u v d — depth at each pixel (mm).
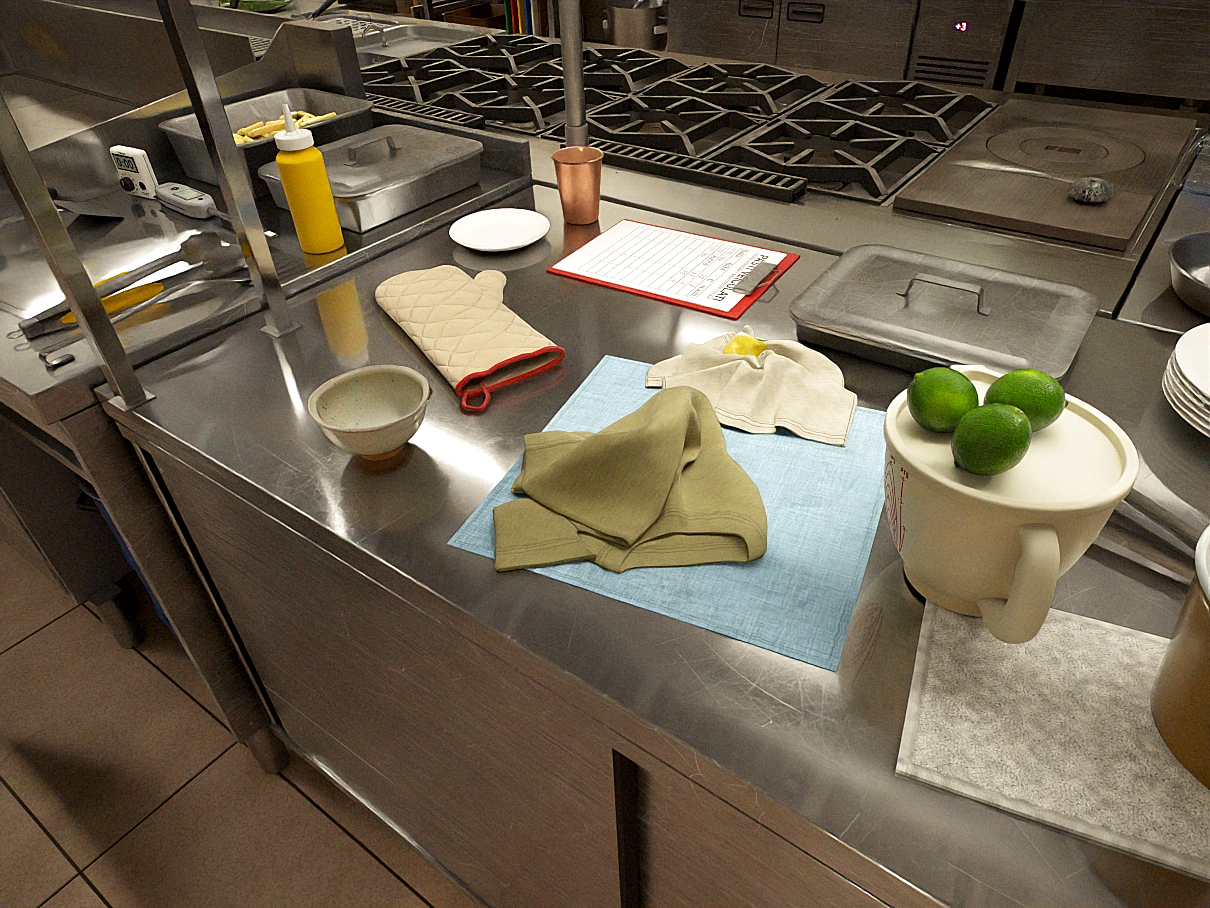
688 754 596
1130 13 2836
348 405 896
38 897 1391
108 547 1720
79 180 1462
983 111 1820
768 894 691
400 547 768
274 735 1504
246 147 1390
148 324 1097
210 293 1166
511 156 1516
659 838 765
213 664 1320
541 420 926
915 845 532
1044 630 662
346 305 1168
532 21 4364
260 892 1381
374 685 972
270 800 1510
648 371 985
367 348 1068
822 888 632
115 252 1291
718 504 778
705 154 1663
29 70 2264
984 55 3151
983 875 517
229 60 1694
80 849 1453
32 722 1665
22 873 1424
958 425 594
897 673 638
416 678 872
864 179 1487
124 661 1778
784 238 1295
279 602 1027
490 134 1529
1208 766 545
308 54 1663
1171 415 894
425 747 978
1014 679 626
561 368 1013
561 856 889
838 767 577
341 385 883
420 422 853
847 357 1012
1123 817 540
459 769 945
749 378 911
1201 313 1067
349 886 1383
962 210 1355
